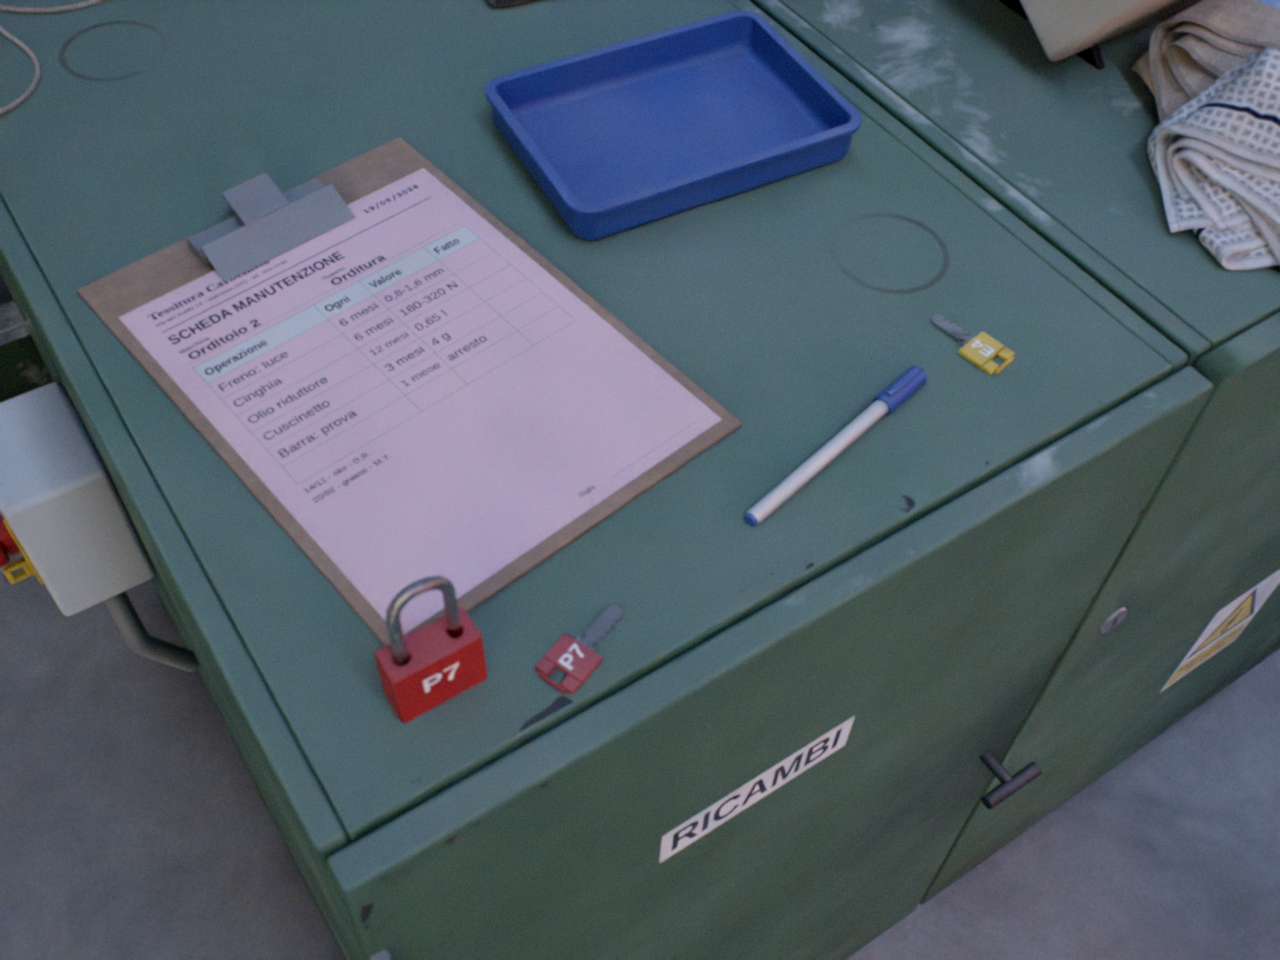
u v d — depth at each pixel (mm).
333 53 892
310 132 837
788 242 786
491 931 664
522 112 849
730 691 623
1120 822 1538
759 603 626
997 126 866
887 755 877
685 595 625
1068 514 737
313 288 743
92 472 854
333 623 609
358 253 762
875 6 951
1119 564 882
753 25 887
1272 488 986
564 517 648
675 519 653
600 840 664
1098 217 811
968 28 937
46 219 777
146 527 641
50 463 857
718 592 627
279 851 1481
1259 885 1495
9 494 840
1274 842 1529
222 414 682
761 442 687
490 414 688
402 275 752
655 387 704
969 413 705
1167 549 928
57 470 853
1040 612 849
